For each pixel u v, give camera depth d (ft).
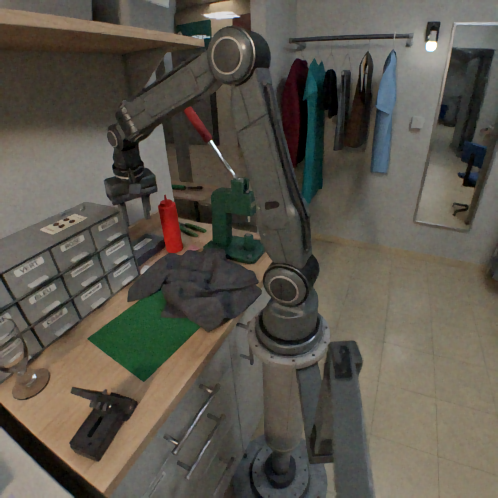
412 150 6.821
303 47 6.734
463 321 5.798
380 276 7.380
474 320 5.798
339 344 1.003
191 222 3.660
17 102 1.917
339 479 0.635
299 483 3.142
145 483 1.576
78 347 1.896
